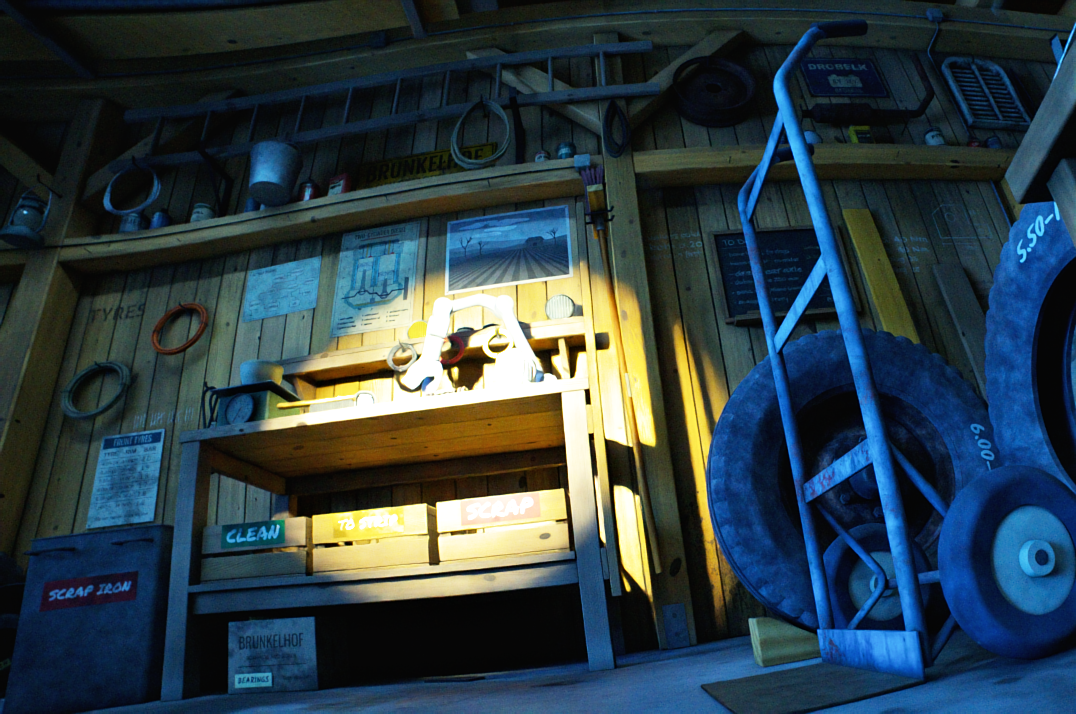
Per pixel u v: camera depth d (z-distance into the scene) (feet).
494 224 8.881
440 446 6.915
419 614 7.109
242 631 4.997
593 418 5.823
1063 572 2.228
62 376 7.631
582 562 5.405
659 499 7.335
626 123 9.113
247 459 6.236
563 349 7.816
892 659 2.488
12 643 5.868
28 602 4.832
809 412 4.385
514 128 9.062
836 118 9.662
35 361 7.321
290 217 8.237
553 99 9.032
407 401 5.724
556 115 9.667
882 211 9.491
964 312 8.743
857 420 4.545
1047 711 1.424
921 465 4.471
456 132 8.454
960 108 10.441
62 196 8.088
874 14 10.298
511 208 9.004
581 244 6.407
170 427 7.528
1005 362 3.266
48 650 4.735
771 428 4.193
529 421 6.556
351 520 5.413
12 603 5.605
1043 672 1.891
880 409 2.594
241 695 4.701
